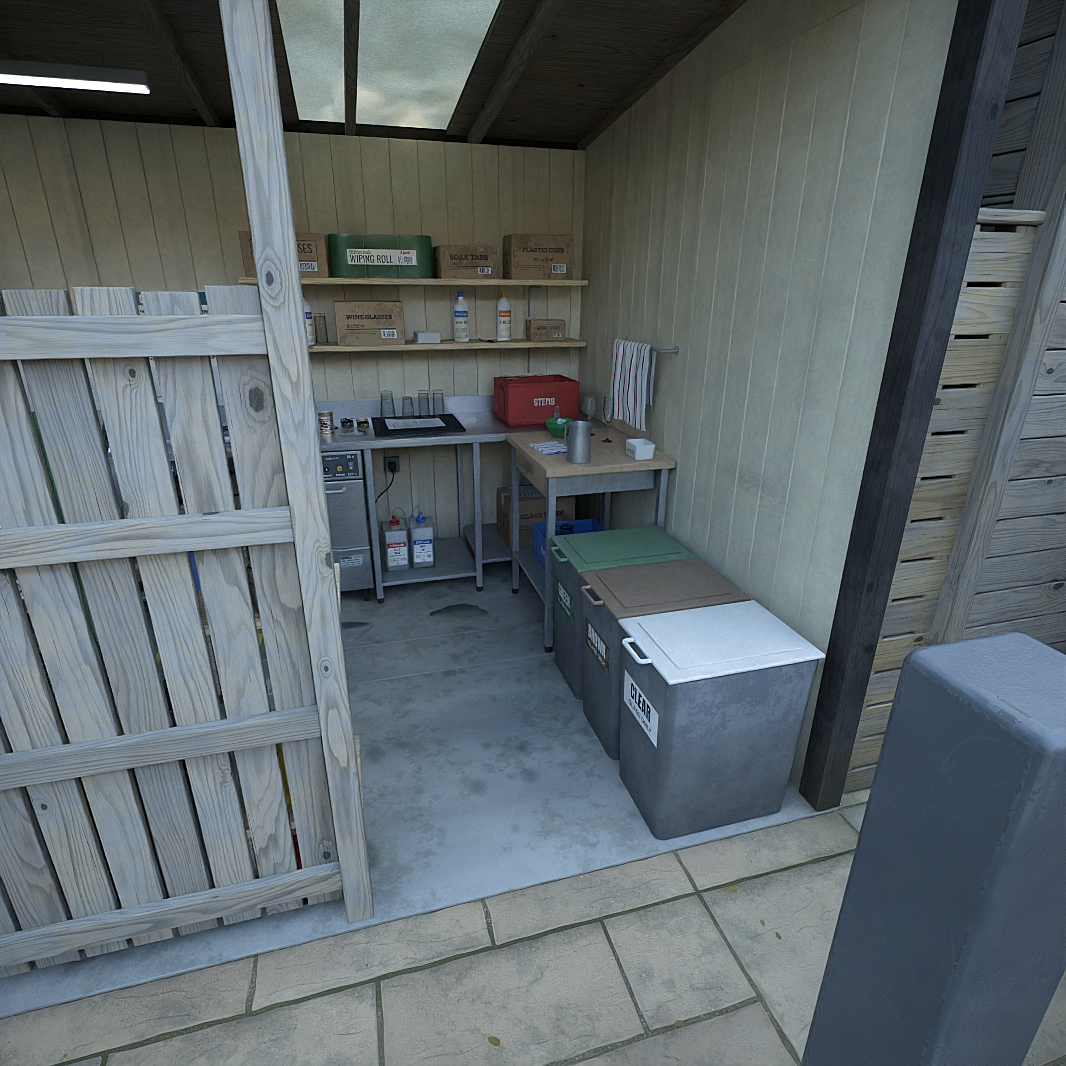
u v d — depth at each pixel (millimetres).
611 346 3363
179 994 1551
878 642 1946
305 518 1302
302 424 1236
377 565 3344
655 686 1835
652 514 3077
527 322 3577
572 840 1983
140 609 1318
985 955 228
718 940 1687
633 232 2991
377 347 3260
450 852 1938
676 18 2300
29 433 1153
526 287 3625
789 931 1709
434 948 1660
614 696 2204
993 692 217
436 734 2442
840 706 1940
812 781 2094
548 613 2906
